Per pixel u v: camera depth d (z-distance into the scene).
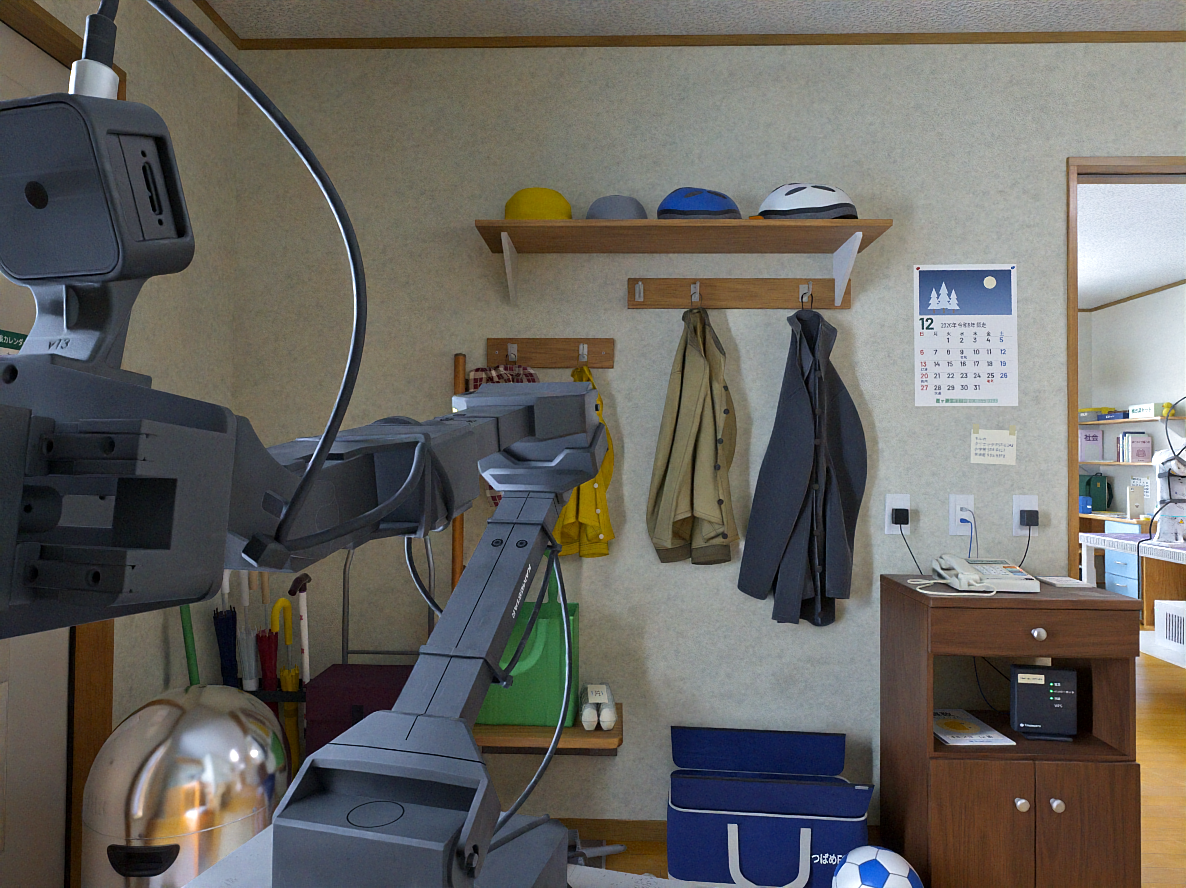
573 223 1.971
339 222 0.248
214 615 2.082
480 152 2.256
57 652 1.664
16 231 0.202
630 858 2.096
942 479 2.193
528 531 0.519
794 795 1.838
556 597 2.117
